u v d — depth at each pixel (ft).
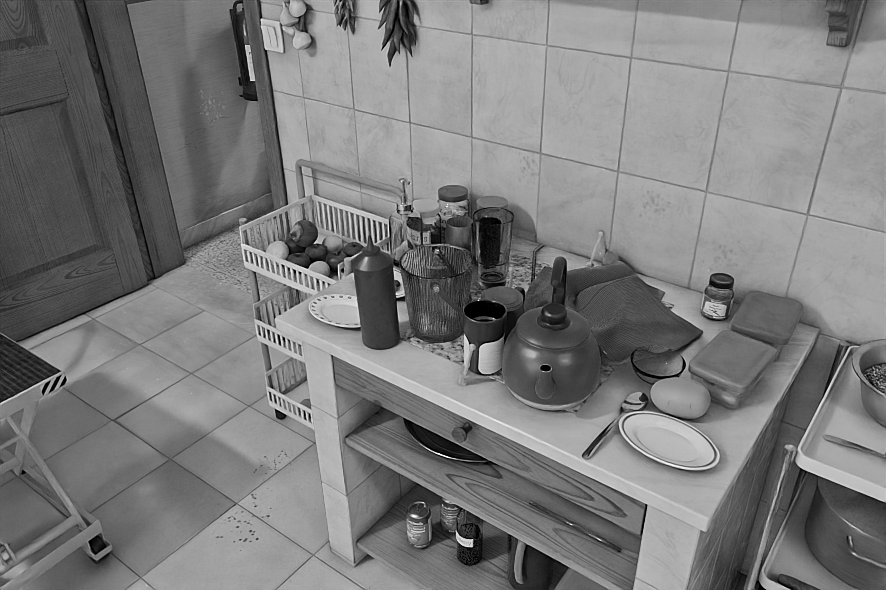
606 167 5.594
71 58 9.015
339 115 7.064
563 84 5.517
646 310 5.273
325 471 6.170
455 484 5.404
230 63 11.524
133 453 7.870
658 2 4.861
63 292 9.885
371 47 6.473
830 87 4.476
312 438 8.023
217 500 7.288
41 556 6.759
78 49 9.043
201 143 11.537
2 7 8.307
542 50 5.502
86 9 9.078
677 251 5.539
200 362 9.229
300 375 8.369
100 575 6.570
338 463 5.986
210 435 8.089
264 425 8.214
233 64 11.573
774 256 5.116
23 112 8.832
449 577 6.137
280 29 7.012
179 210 11.584
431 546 6.407
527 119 5.831
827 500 4.609
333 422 5.765
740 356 4.517
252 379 8.922
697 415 4.252
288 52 7.117
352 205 7.500
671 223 5.471
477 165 6.323
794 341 5.000
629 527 4.311
